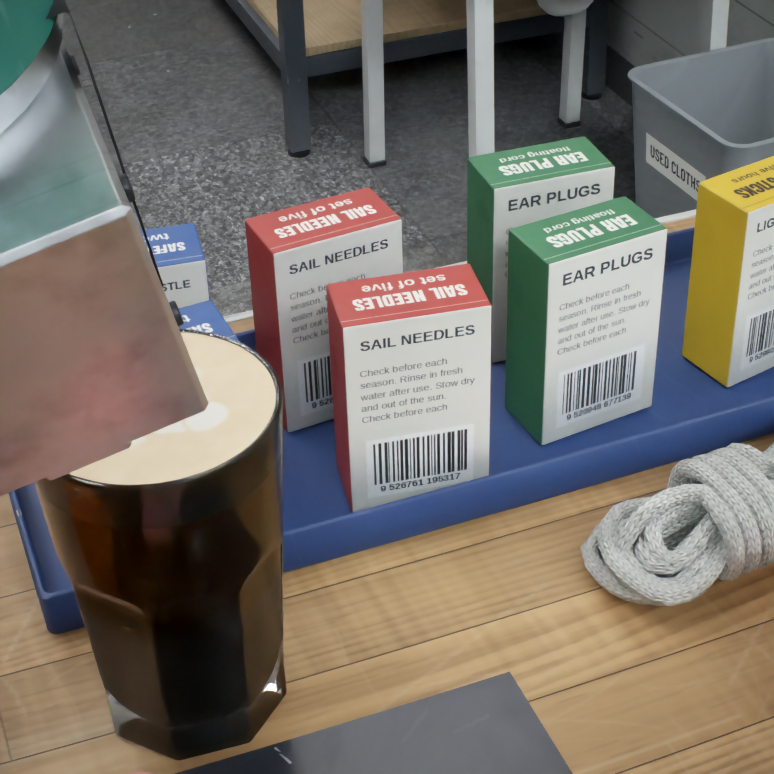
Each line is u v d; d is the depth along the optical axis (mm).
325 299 677
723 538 604
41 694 584
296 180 2824
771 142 2061
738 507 606
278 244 657
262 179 2830
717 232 696
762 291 707
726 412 686
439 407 639
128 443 356
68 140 294
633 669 589
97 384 327
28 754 559
